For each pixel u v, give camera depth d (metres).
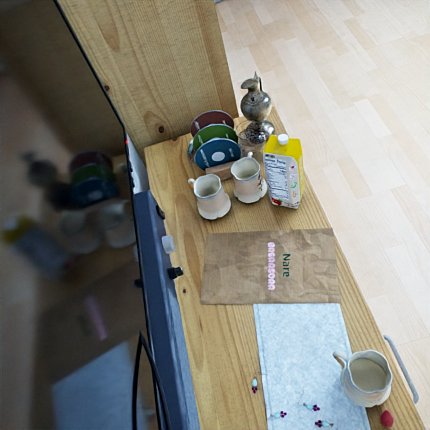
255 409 0.761
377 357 0.689
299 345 0.804
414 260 1.381
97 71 1.045
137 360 0.498
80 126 0.555
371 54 1.985
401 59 1.919
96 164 0.574
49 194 0.396
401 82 1.840
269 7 2.401
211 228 1.006
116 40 0.990
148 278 0.696
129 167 0.765
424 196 1.503
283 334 0.823
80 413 0.330
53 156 0.433
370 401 0.689
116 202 0.616
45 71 0.487
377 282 1.368
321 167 1.682
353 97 1.856
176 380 0.592
